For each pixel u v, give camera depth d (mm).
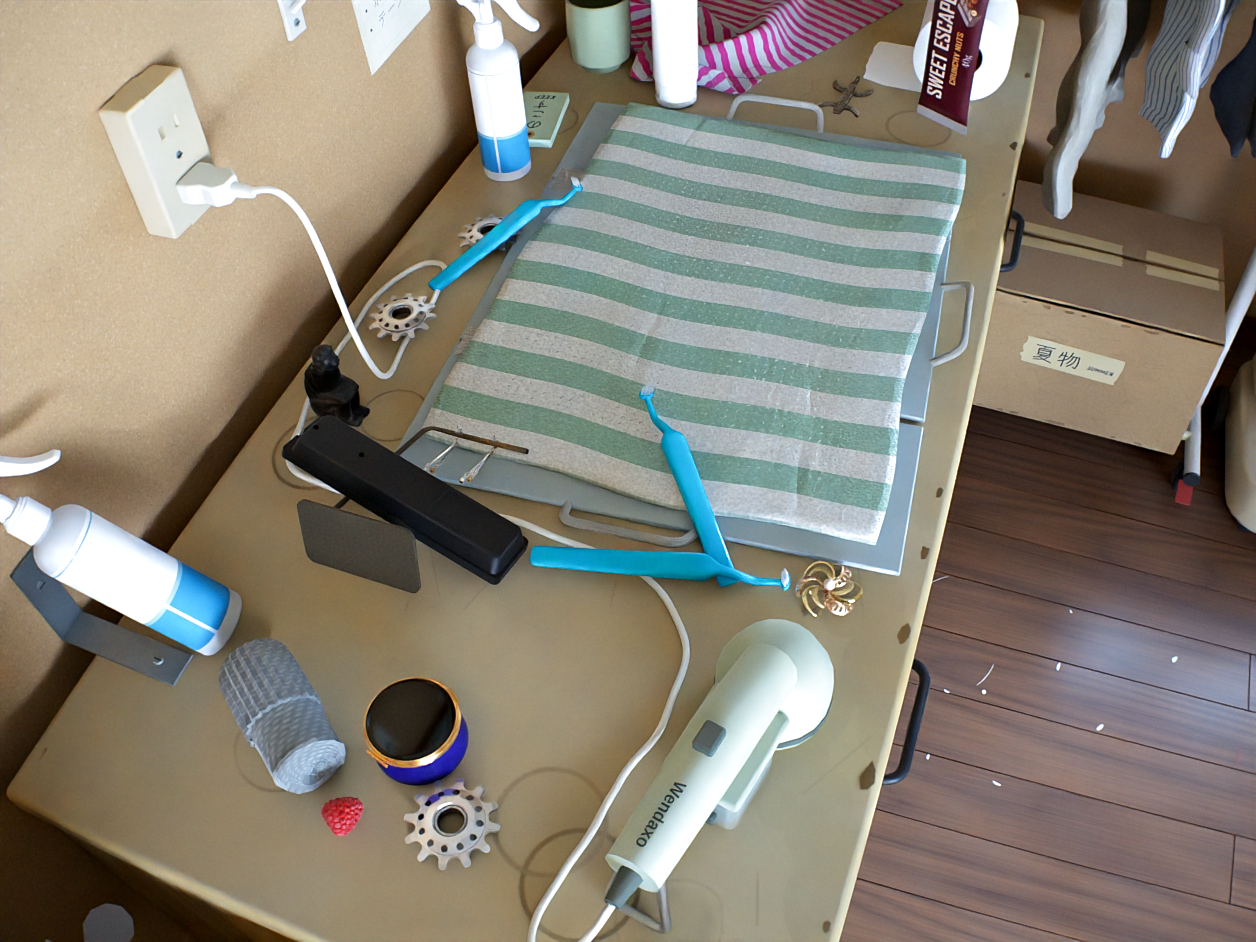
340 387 774
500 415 782
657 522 724
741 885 575
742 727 546
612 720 640
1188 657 1543
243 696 608
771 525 719
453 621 686
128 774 621
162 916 865
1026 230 1641
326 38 798
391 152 937
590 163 975
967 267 886
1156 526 1696
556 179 969
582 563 693
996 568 1658
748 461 749
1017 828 1395
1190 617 1587
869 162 965
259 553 724
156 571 623
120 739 636
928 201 928
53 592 663
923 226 905
